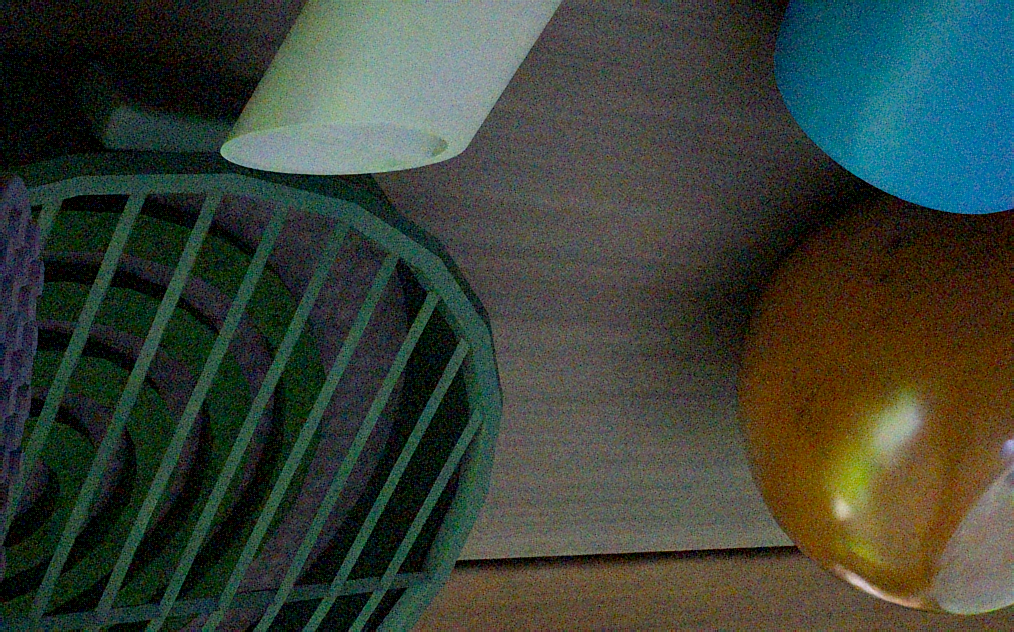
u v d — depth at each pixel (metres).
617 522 0.421
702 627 0.471
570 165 0.338
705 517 0.438
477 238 0.339
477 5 0.215
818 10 0.310
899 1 0.294
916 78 0.298
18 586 0.323
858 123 0.308
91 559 0.325
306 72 0.222
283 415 0.325
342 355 0.292
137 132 0.249
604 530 0.421
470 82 0.221
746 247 0.378
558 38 0.316
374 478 0.358
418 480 0.347
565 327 0.367
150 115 0.249
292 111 0.224
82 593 0.336
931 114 0.300
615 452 0.403
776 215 0.376
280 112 0.225
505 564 0.414
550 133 0.330
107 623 0.300
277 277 0.302
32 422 0.297
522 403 0.376
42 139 0.252
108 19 0.271
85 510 0.283
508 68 0.223
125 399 0.274
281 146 0.245
